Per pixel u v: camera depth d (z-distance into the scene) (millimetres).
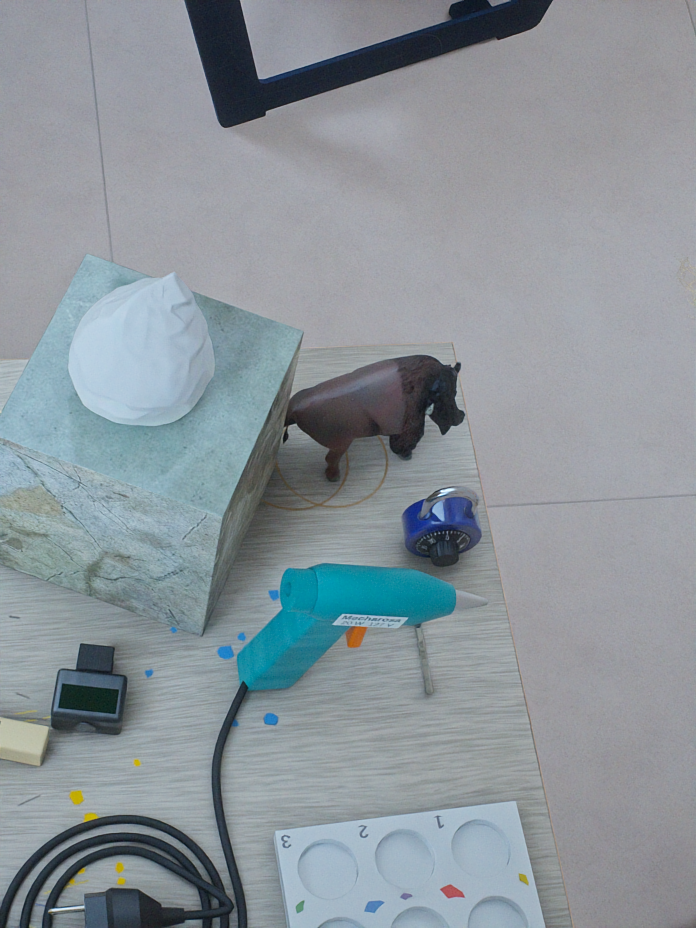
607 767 1867
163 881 992
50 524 1006
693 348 2154
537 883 1021
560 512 2014
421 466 1148
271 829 1015
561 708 1893
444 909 995
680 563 2002
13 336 2028
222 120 2205
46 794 1007
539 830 1037
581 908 1788
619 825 1837
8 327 2033
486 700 1073
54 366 967
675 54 2392
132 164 2175
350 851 1006
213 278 2108
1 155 2153
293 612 998
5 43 2240
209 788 1021
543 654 1922
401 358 1080
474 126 2282
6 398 1131
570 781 1853
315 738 1045
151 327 895
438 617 998
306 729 1047
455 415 1115
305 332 2088
